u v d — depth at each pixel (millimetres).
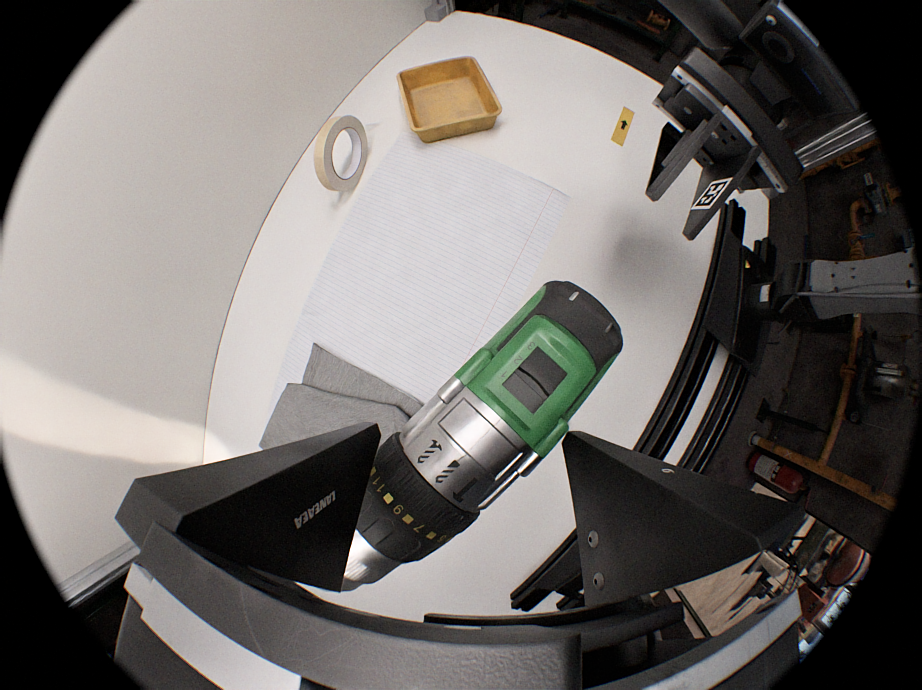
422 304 372
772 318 220
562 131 340
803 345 903
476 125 328
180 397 339
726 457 1065
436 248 366
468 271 364
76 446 105
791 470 659
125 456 209
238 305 401
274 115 269
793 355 970
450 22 337
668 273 338
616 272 346
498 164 352
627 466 60
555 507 370
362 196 372
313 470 61
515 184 352
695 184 321
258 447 411
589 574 63
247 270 396
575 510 87
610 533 59
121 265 160
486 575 386
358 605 419
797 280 152
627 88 318
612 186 339
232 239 341
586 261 350
